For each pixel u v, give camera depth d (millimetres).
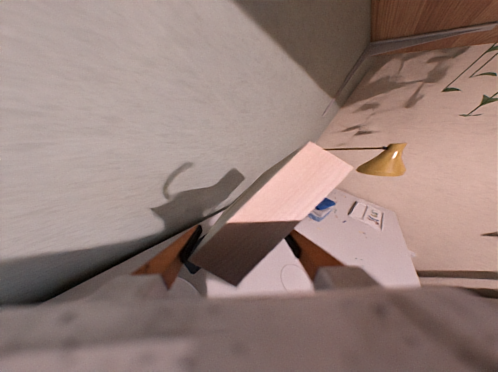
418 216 558
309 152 69
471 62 332
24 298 188
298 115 346
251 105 213
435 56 360
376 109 485
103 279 225
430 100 399
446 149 424
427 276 651
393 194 579
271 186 68
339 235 405
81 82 93
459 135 395
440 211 505
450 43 283
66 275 210
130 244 262
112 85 103
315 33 195
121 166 149
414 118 437
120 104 113
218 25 119
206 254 66
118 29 88
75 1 73
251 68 168
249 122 239
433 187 486
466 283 560
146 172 175
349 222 471
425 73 383
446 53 348
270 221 68
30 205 121
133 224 228
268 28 148
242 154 300
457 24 238
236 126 224
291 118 332
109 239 216
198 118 169
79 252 195
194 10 103
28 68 77
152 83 117
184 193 261
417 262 650
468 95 356
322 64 259
